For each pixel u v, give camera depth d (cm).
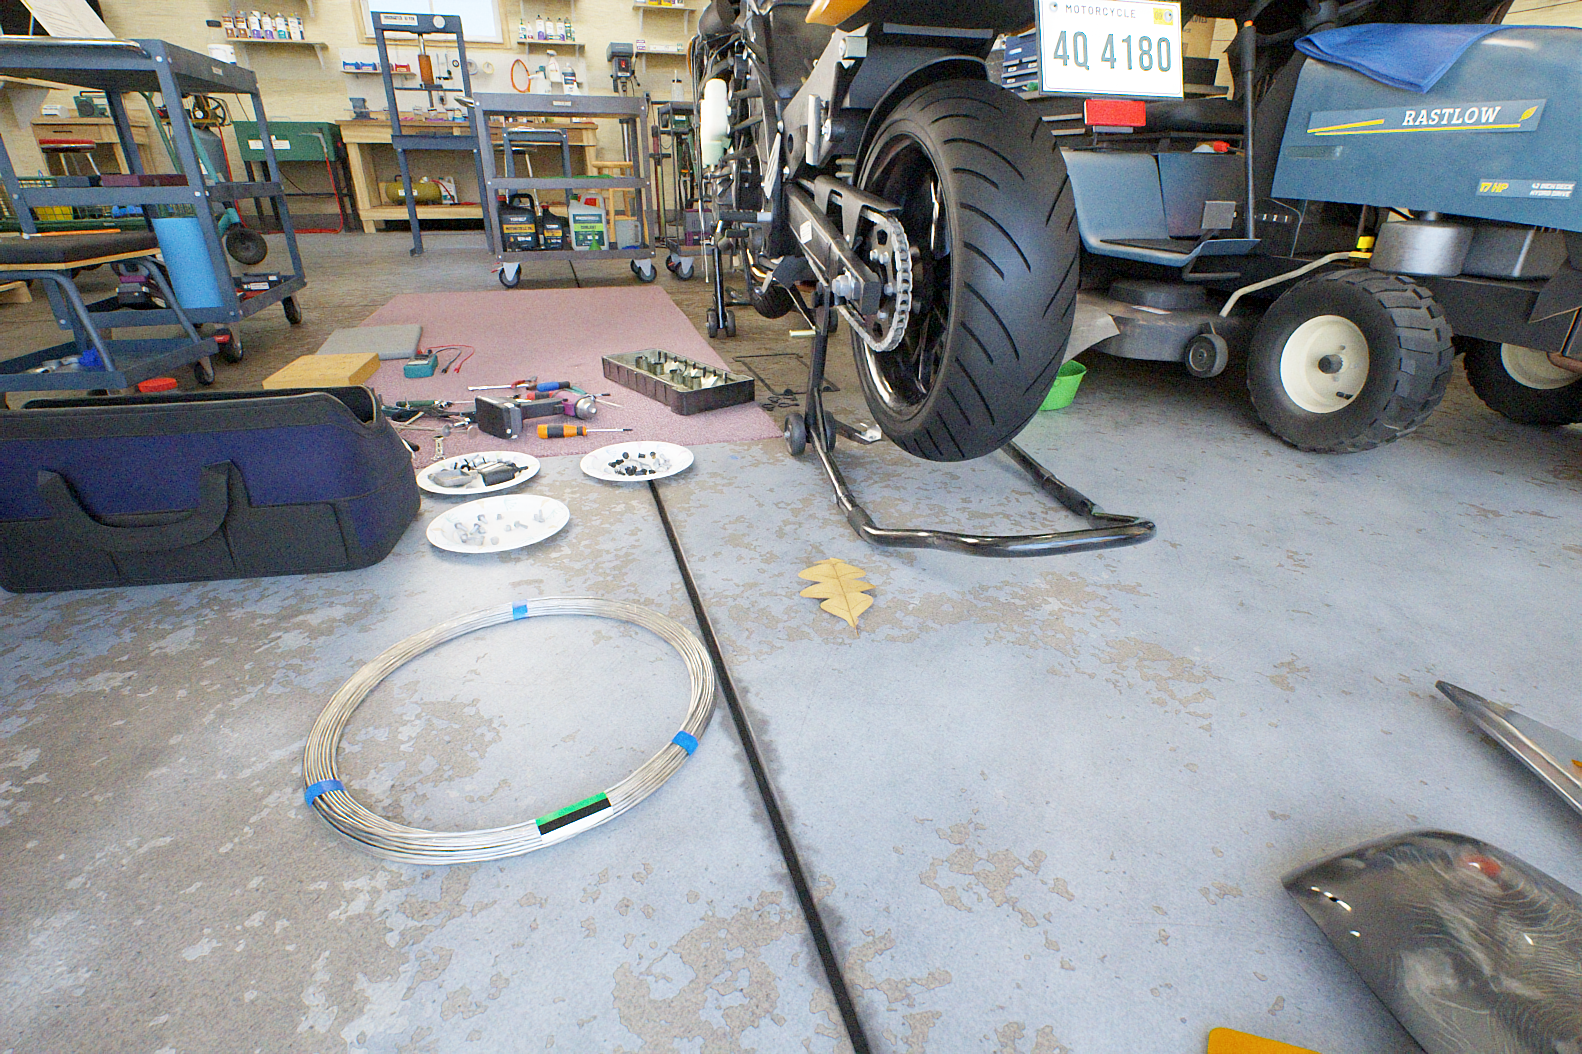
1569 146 127.8
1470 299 150.2
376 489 111.1
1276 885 63.1
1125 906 61.3
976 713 83.2
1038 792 72.6
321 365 205.9
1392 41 151.7
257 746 77.1
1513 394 182.2
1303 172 172.4
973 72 123.6
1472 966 51.3
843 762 76.1
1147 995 54.5
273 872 63.3
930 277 122.4
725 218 163.3
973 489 141.6
